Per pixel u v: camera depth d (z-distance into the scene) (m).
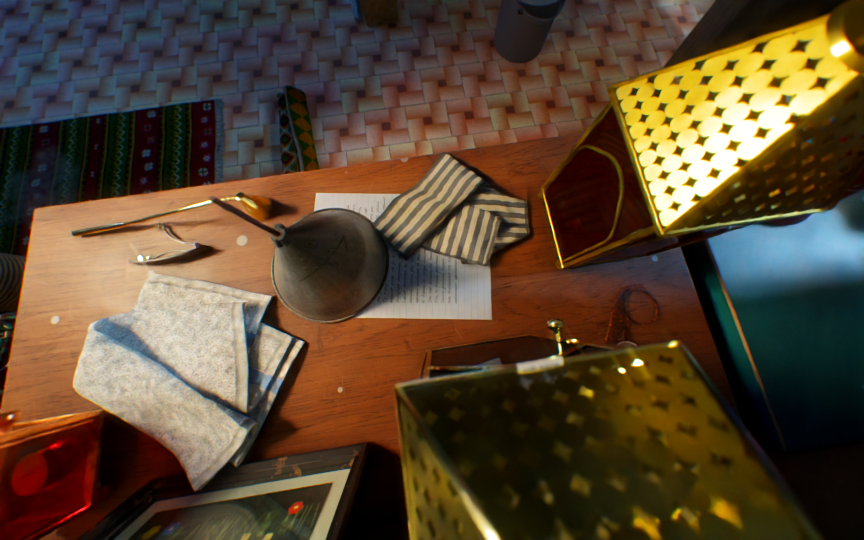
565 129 1.318
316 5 1.486
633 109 0.199
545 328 0.346
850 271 0.360
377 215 0.378
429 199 0.359
